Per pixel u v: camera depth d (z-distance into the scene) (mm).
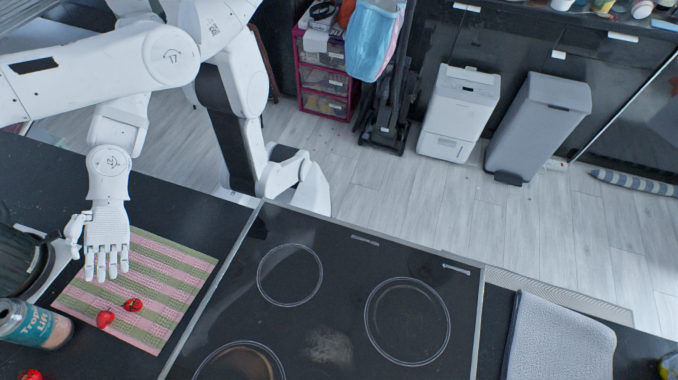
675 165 1971
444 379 662
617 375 689
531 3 1581
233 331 700
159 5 2330
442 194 2051
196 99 950
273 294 747
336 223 854
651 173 2131
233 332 699
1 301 576
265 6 1938
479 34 1746
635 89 1713
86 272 654
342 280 770
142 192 908
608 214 2005
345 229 846
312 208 1518
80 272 774
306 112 2420
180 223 858
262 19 2012
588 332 707
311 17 1887
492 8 1614
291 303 737
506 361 693
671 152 1916
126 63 459
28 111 414
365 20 1341
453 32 1780
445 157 2152
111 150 680
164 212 875
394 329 712
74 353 681
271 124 2348
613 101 1795
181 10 538
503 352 707
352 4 1790
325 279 770
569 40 1633
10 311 567
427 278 779
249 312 723
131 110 727
